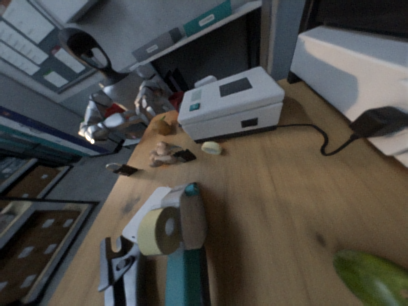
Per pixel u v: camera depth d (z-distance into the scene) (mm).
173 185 320
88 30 922
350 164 211
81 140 1837
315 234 174
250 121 271
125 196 357
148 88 440
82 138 1834
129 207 325
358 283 110
